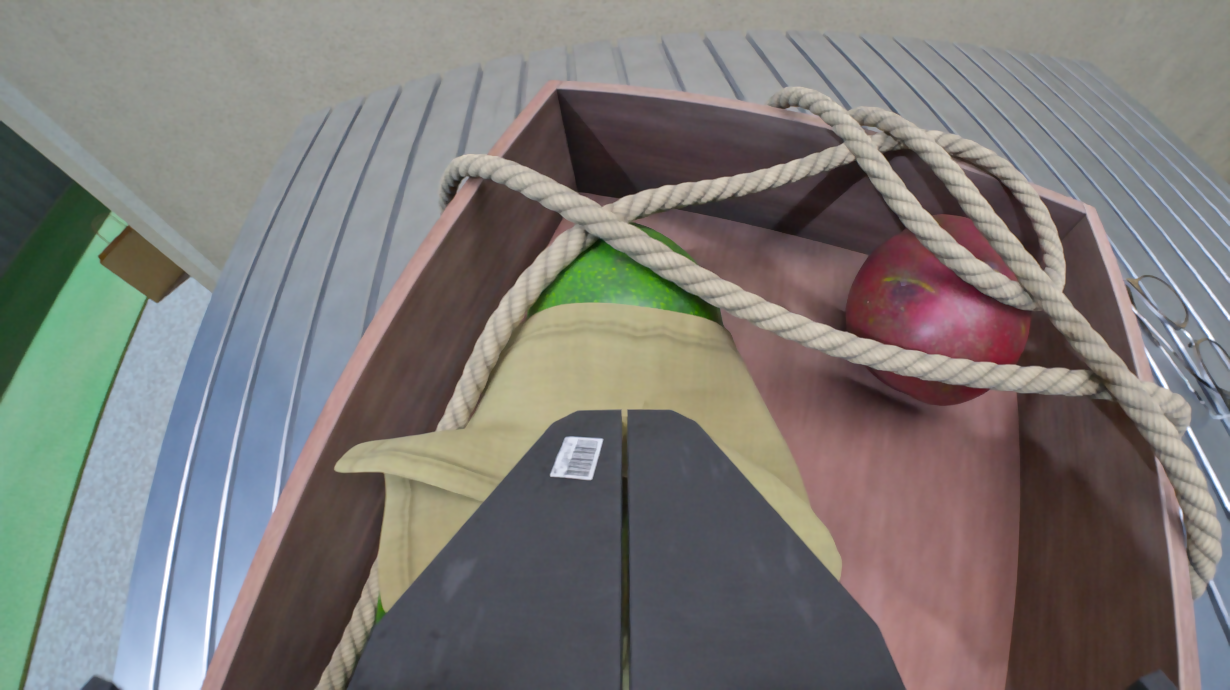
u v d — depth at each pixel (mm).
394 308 130
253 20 516
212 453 260
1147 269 270
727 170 196
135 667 181
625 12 661
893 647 125
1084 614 91
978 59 453
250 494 243
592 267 131
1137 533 83
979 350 117
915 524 145
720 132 179
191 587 211
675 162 203
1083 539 102
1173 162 343
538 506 72
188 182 734
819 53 448
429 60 677
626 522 103
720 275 207
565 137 208
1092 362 89
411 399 147
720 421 133
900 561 139
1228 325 233
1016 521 138
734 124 173
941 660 119
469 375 134
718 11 671
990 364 109
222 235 891
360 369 120
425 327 146
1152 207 307
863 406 171
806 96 142
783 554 62
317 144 445
